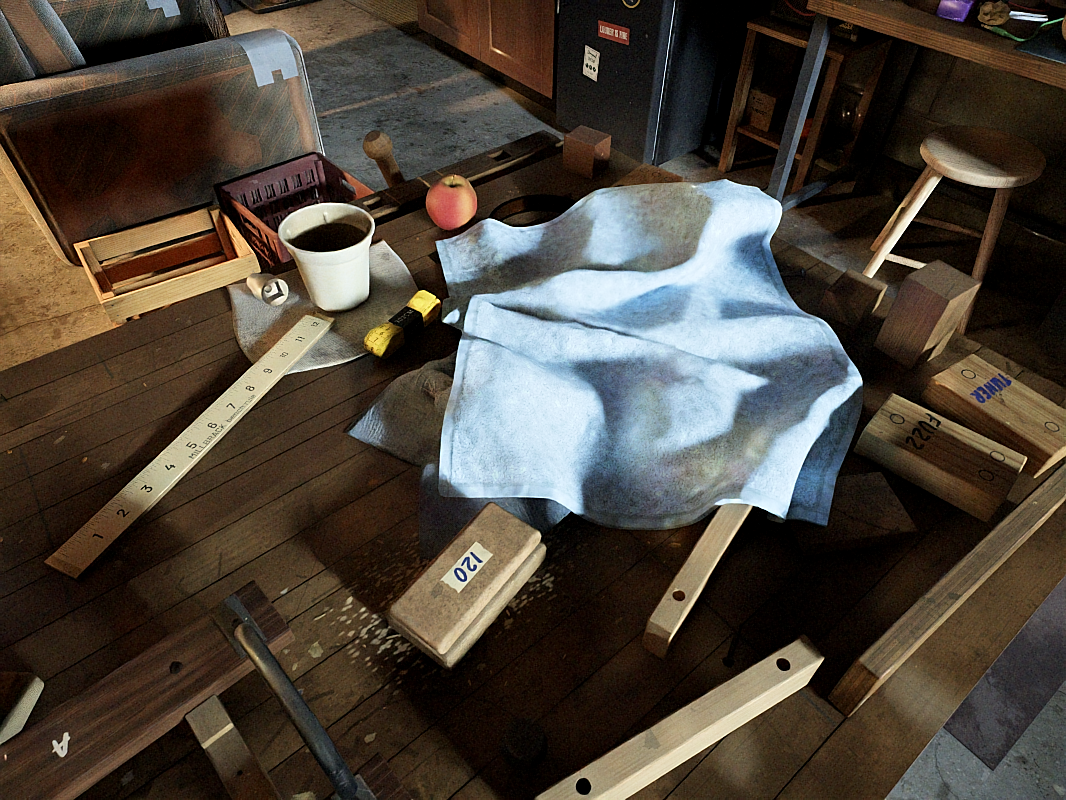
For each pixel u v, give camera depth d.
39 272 2.256
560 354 0.703
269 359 0.707
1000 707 1.368
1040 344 2.069
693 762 0.464
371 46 3.545
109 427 0.655
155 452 0.635
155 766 0.461
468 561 0.523
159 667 0.452
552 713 0.484
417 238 0.867
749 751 0.470
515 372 0.632
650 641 0.503
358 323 0.758
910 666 0.510
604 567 0.560
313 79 3.272
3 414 0.664
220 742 0.436
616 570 0.559
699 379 0.649
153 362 0.714
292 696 0.399
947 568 0.565
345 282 0.738
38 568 0.556
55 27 1.842
